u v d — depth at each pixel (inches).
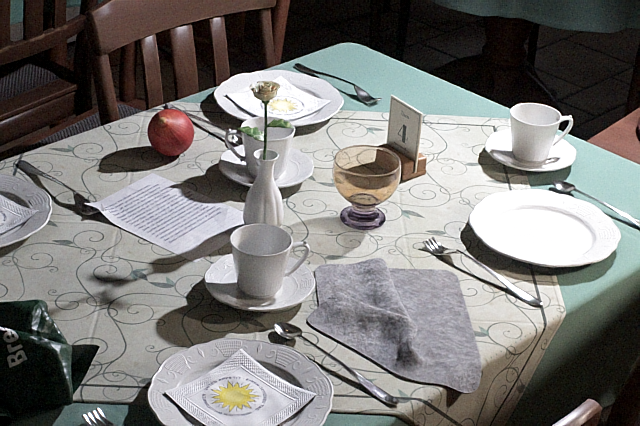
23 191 76.51
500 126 88.74
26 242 73.03
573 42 179.72
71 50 160.37
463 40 177.86
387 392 63.55
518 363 68.47
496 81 147.44
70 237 73.73
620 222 78.83
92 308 68.04
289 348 64.69
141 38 90.87
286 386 62.85
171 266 71.83
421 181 81.60
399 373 64.63
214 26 94.86
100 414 60.54
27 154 81.59
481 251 75.02
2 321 63.34
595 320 73.02
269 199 73.70
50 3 118.40
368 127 87.46
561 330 70.80
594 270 74.09
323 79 93.57
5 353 59.68
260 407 61.47
